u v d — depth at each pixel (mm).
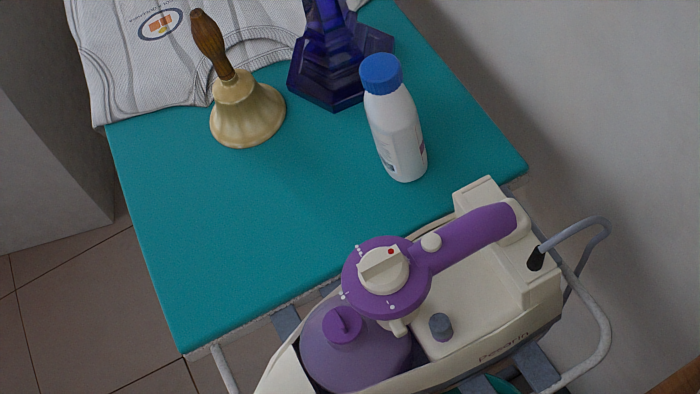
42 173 1449
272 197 660
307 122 710
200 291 606
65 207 1565
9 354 1465
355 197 653
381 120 584
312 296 620
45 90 1443
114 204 1709
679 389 531
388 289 460
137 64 778
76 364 1450
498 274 532
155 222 653
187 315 593
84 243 1646
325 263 615
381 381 505
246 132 690
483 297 530
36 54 1427
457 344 511
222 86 666
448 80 727
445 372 516
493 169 659
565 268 610
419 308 517
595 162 653
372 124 600
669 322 670
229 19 806
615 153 605
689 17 416
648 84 500
